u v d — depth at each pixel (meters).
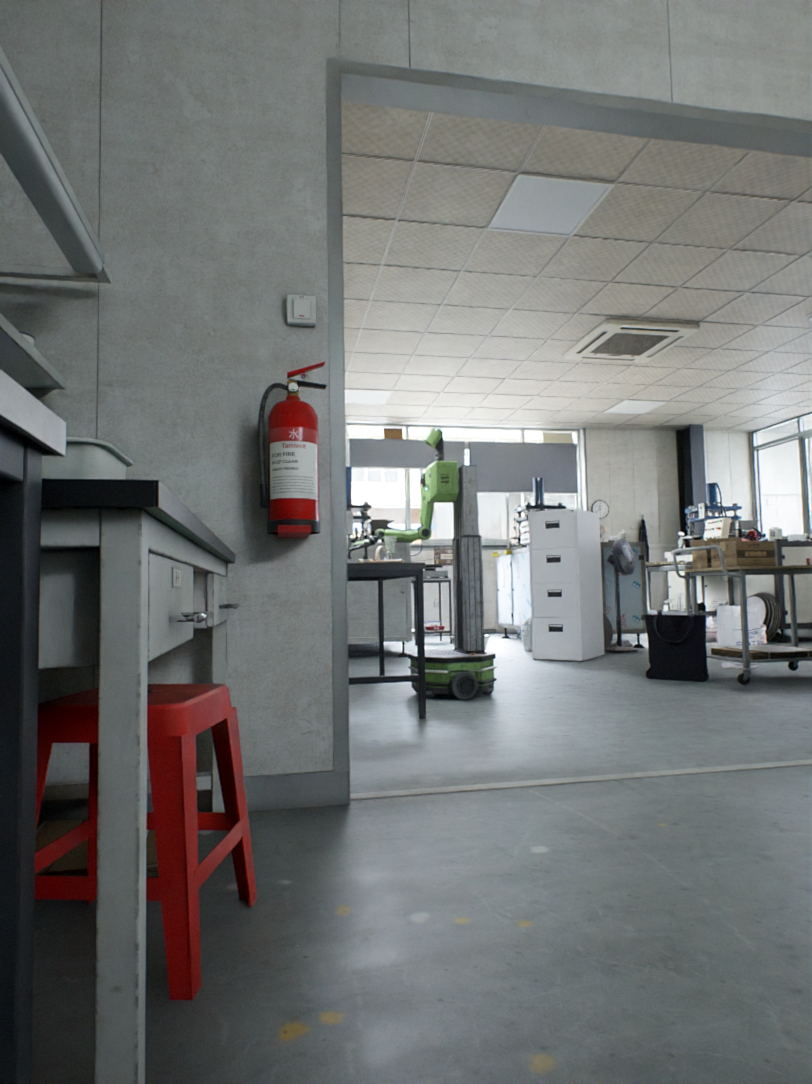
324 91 2.143
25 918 0.567
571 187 3.972
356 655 4.638
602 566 6.873
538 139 3.545
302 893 1.417
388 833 1.758
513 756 2.542
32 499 0.589
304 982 1.093
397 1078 0.874
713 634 7.407
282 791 1.971
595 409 8.965
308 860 1.591
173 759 1.106
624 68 2.355
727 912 1.301
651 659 4.602
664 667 4.547
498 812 1.908
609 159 3.730
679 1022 0.976
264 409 1.936
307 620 2.022
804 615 7.257
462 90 2.240
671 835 1.708
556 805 1.960
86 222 1.568
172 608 0.888
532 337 6.353
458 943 1.205
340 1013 1.011
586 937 1.218
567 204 4.147
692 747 2.632
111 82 2.020
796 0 2.513
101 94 2.012
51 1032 0.979
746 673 4.236
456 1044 0.937
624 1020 0.983
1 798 0.556
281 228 2.087
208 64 2.079
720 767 2.321
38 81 1.980
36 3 1.994
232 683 1.969
